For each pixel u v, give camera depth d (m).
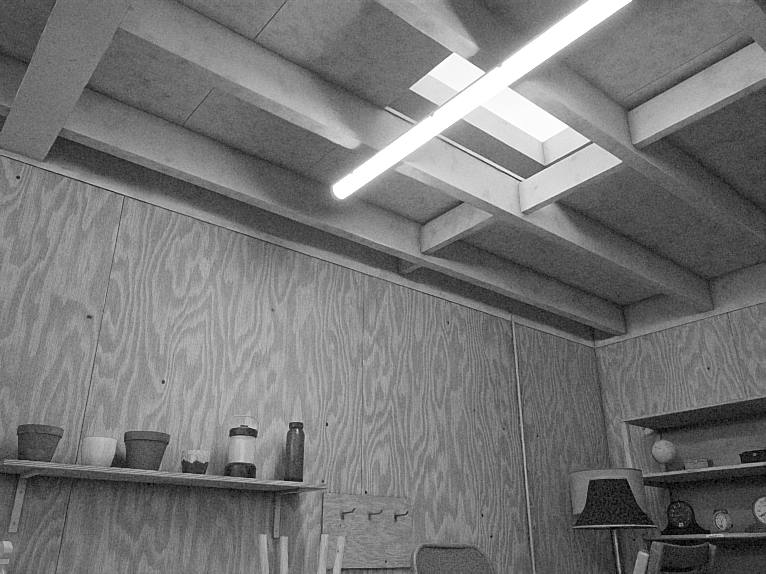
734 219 2.856
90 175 2.512
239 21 2.050
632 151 2.374
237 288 2.787
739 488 3.518
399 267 3.453
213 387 2.576
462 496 3.258
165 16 1.927
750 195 3.041
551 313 4.263
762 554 3.354
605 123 2.292
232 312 2.735
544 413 3.896
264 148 2.686
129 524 2.222
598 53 2.183
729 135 2.608
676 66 2.241
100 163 2.553
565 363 4.200
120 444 2.283
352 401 2.998
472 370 3.598
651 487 3.925
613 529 2.964
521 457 3.638
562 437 3.938
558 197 2.729
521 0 1.975
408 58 2.203
